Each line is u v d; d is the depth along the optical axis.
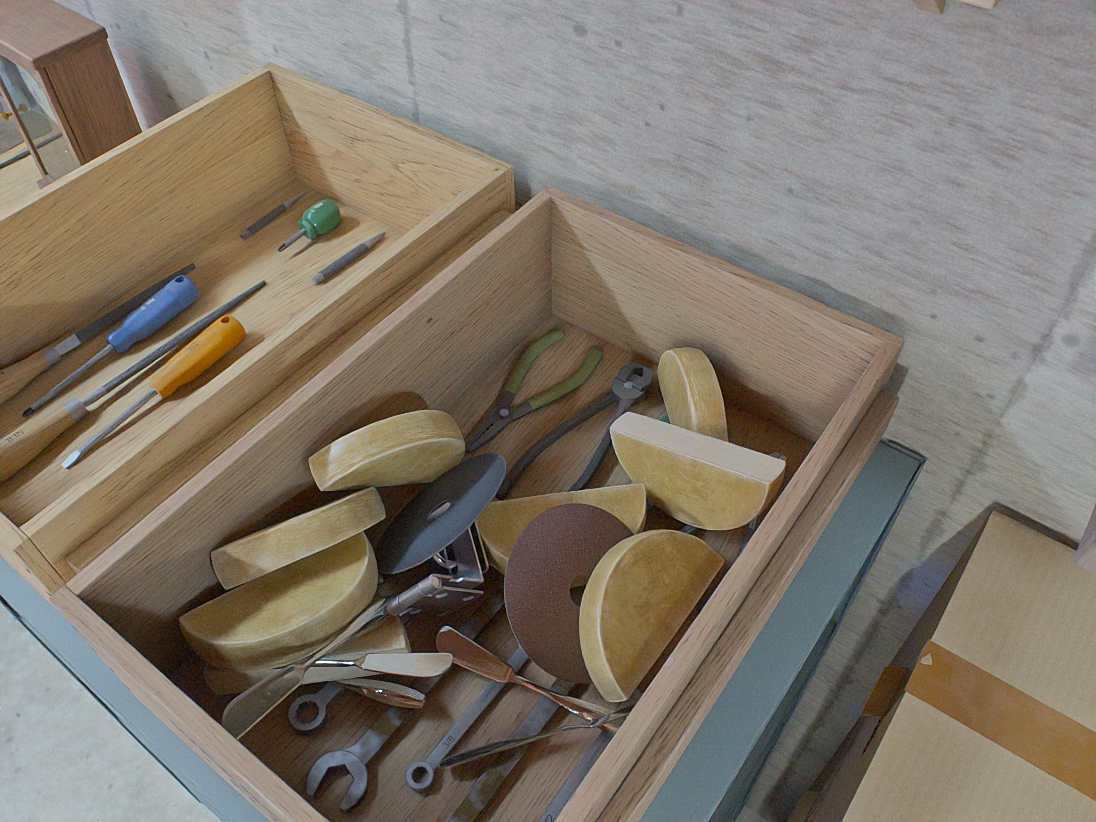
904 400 0.741
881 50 0.569
